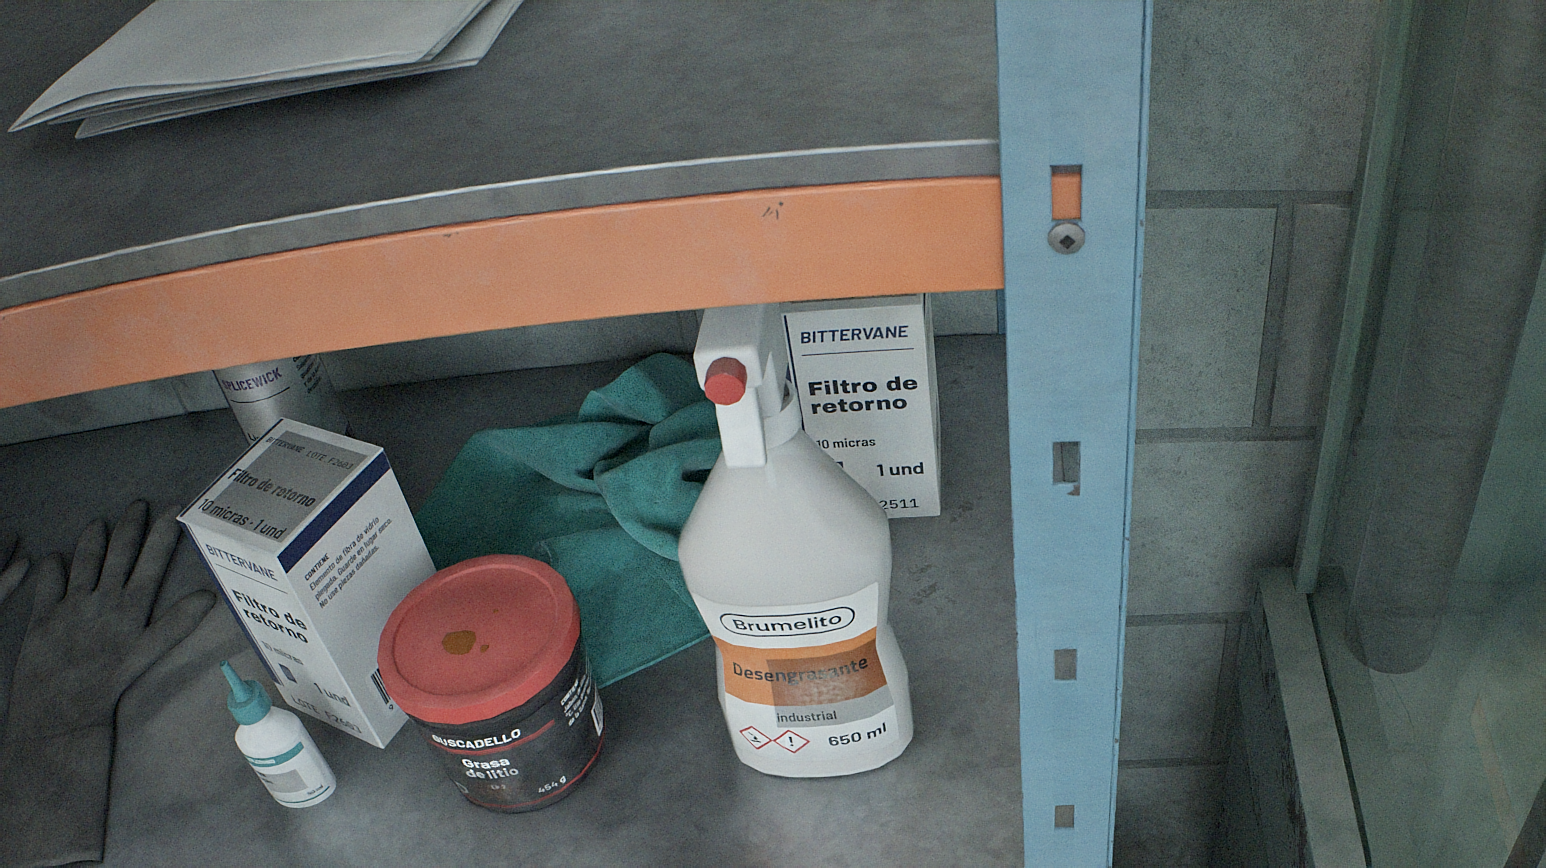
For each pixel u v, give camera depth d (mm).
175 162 384
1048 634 512
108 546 832
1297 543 1028
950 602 773
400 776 708
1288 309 917
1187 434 1010
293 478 631
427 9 410
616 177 356
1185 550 1103
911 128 360
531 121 376
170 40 404
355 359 900
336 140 380
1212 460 1028
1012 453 442
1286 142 812
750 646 624
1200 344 940
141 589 794
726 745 716
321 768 688
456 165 362
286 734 658
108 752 718
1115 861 1465
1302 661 1007
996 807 690
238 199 363
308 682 697
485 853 678
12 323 364
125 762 719
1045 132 349
